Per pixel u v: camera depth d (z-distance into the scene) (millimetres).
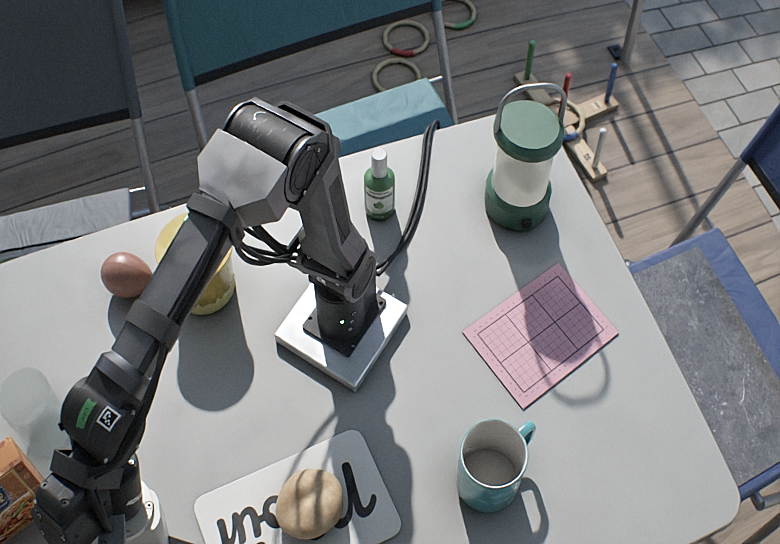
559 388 1109
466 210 1265
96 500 678
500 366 1124
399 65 2437
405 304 1158
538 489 1034
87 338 1140
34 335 1140
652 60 2477
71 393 677
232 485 1028
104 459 664
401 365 1126
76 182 2199
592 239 1240
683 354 1432
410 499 1027
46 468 1033
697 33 2556
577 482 1038
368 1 1669
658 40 2529
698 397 1387
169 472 1038
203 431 1070
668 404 1096
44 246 1542
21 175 2214
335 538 994
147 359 692
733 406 1377
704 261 1539
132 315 701
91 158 2245
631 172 2235
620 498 1026
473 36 2511
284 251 1002
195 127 1634
